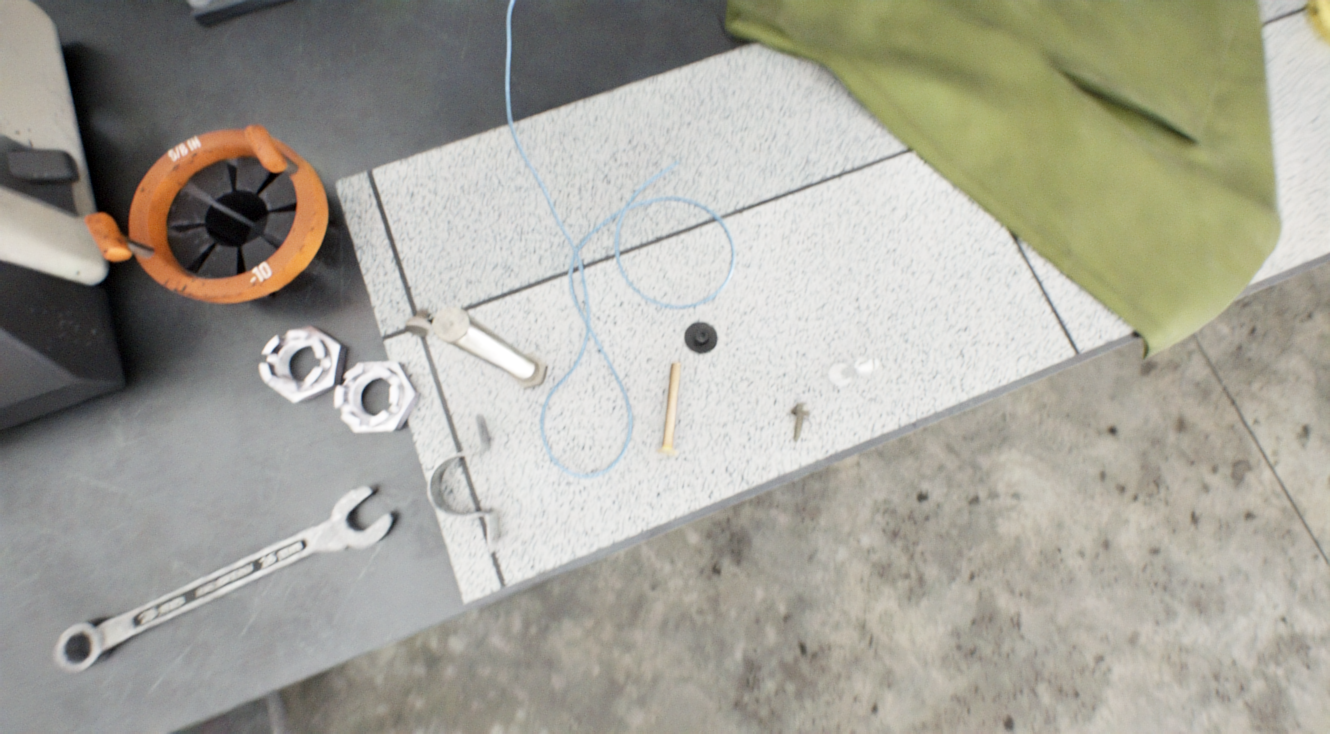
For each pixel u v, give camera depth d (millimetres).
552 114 361
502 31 374
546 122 360
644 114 362
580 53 372
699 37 376
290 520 310
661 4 381
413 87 364
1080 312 341
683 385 328
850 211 352
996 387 332
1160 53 374
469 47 371
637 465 318
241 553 306
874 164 358
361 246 341
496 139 357
